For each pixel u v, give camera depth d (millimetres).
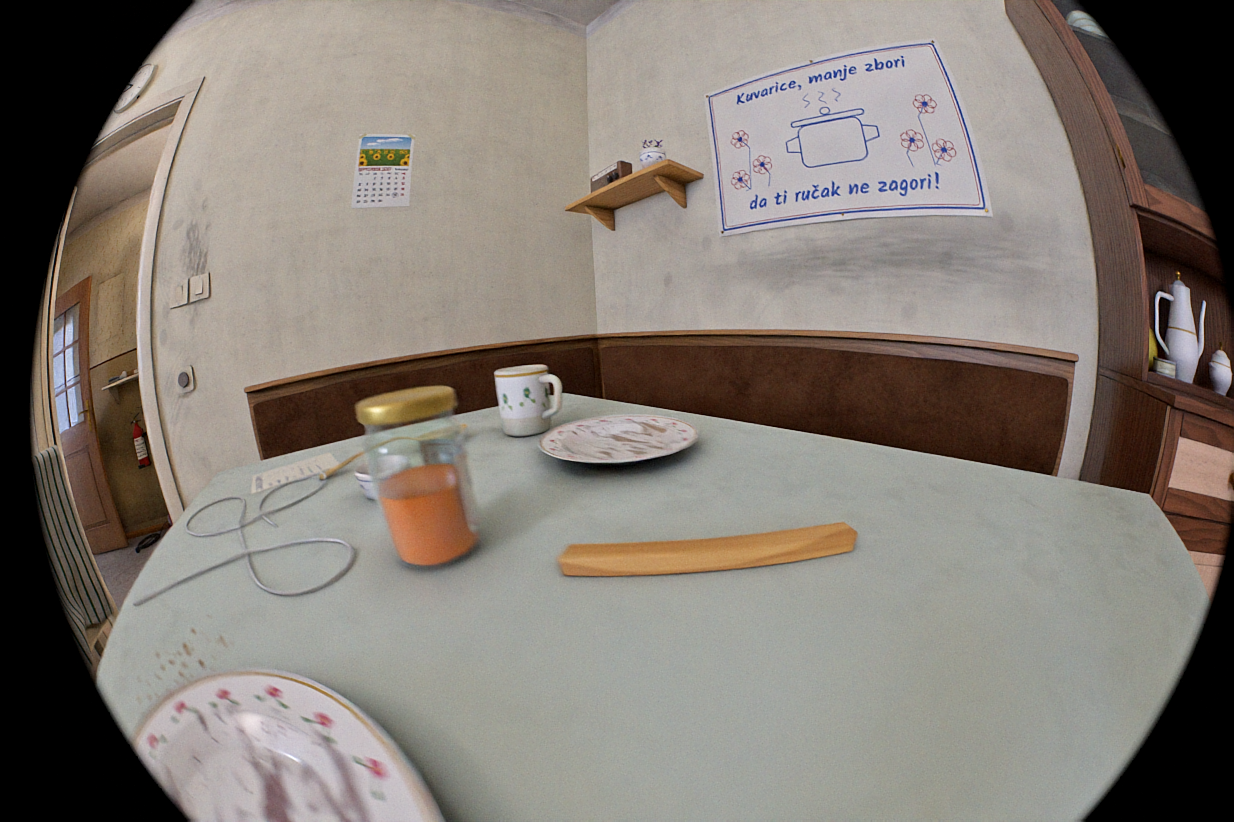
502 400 517
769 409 1036
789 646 144
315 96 600
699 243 1152
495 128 1120
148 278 334
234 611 121
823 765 79
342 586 180
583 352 1521
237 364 673
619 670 141
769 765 85
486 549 241
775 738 97
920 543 198
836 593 173
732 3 731
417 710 106
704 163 1053
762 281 1025
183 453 532
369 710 98
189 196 383
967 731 65
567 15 1119
